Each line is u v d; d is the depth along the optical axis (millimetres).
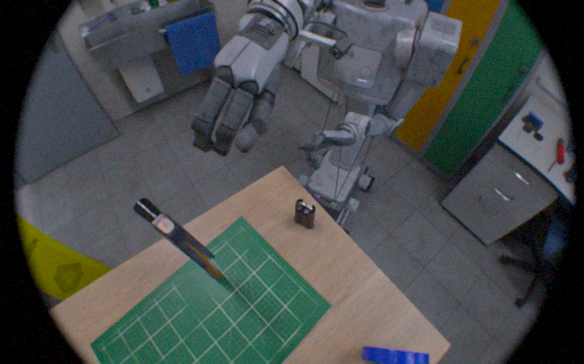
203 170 1940
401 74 785
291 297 516
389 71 785
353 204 1460
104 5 1590
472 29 1202
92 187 1828
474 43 1212
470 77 1352
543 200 1113
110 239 1588
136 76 1929
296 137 2161
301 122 2272
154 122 2256
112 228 1635
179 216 1706
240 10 2349
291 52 475
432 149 1847
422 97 1694
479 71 1291
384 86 825
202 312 493
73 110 1742
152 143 2102
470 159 2048
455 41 595
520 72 1088
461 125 1556
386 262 1541
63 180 1860
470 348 1231
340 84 885
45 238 969
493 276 1471
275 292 521
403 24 674
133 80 1934
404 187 1872
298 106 2402
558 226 1173
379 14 680
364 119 707
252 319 489
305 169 1959
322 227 613
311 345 465
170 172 1924
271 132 2192
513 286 1423
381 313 500
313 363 447
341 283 537
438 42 604
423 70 683
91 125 1920
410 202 1796
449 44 596
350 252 577
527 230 1654
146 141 2115
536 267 1373
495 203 1378
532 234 1633
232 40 218
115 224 1654
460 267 1514
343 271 552
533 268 1380
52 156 1840
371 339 471
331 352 458
